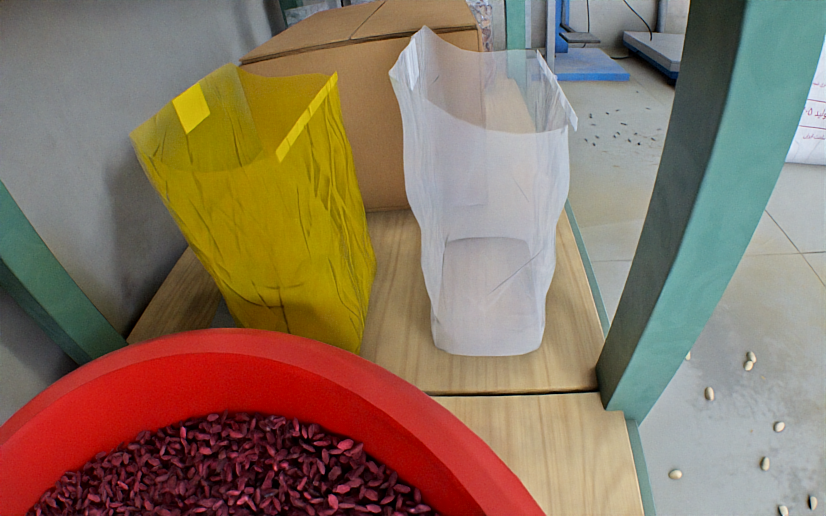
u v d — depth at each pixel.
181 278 0.437
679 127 0.148
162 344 0.190
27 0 0.249
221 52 0.596
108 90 0.374
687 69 0.134
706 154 0.130
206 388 0.199
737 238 0.151
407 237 0.440
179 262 0.461
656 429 0.422
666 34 1.496
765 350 0.464
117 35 0.375
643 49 1.386
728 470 0.362
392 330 0.346
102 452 0.187
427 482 0.152
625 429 0.249
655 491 0.368
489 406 0.280
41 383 0.286
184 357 0.189
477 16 0.656
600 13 1.579
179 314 0.391
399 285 0.386
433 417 0.147
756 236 0.638
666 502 0.356
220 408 0.206
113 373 0.183
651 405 0.255
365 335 0.345
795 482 0.325
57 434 0.171
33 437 0.160
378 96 0.385
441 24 0.340
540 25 1.658
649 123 1.029
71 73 0.320
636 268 0.209
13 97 0.256
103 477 0.173
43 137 0.296
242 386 0.196
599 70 1.331
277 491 0.165
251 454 0.187
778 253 0.596
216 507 0.159
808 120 0.727
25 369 0.271
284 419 0.195
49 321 0.260
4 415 0.241
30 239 0.238
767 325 0.494
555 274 0.370
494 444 0.258
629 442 0.243
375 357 0.326
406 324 0.349
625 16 1.568
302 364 0.175
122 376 0.185
